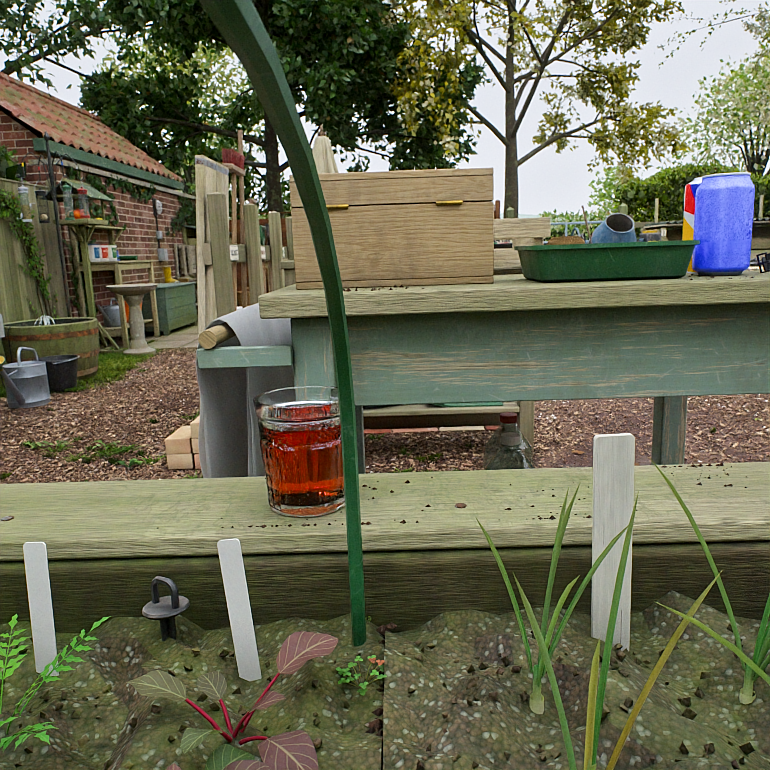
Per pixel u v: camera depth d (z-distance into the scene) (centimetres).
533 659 48.2
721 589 43.2
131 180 772.3
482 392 81.8
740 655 31.7
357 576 50.2
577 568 54.2
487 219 82.1
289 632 53.3
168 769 35.0
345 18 1007.1
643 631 53.1
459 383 81.6
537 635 29.7
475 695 45.0
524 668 47.8
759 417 319.6
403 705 44.2
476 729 41.0
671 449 134.1
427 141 1239.5
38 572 48.2
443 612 55.1
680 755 38.8
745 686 44.3
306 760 37.0
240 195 378.1
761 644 43.6
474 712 42.4
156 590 52.3
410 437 308.2
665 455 134.3
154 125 1178.2
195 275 967.8
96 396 424.6
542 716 44.3
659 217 1096.3
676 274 79.7
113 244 676.1
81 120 907.1
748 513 54.9
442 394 81.9
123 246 751.1
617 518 48.7
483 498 60.1
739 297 74.6
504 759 39.5
